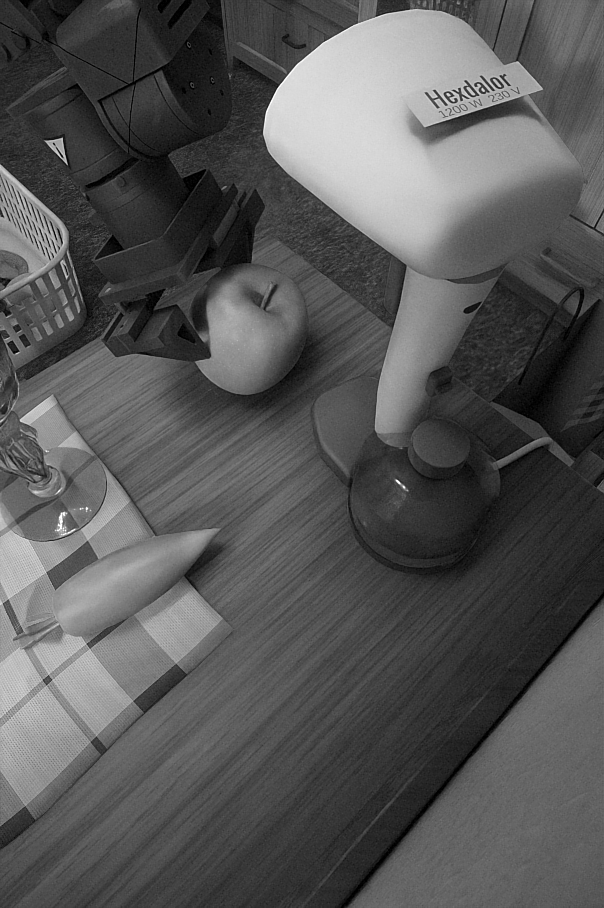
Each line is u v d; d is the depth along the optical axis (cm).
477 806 20.6
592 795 13.7
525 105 21.0
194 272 38.4
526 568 39.1
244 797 32.5
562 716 20.8
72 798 32.4
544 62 115.0
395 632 37.0
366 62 21.2
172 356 39.2
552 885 11.9
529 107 21.1
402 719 34.5
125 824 31.8
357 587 38.4
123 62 26.6
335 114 21.2
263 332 38.5
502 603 37.9
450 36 22.1
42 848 31.3
